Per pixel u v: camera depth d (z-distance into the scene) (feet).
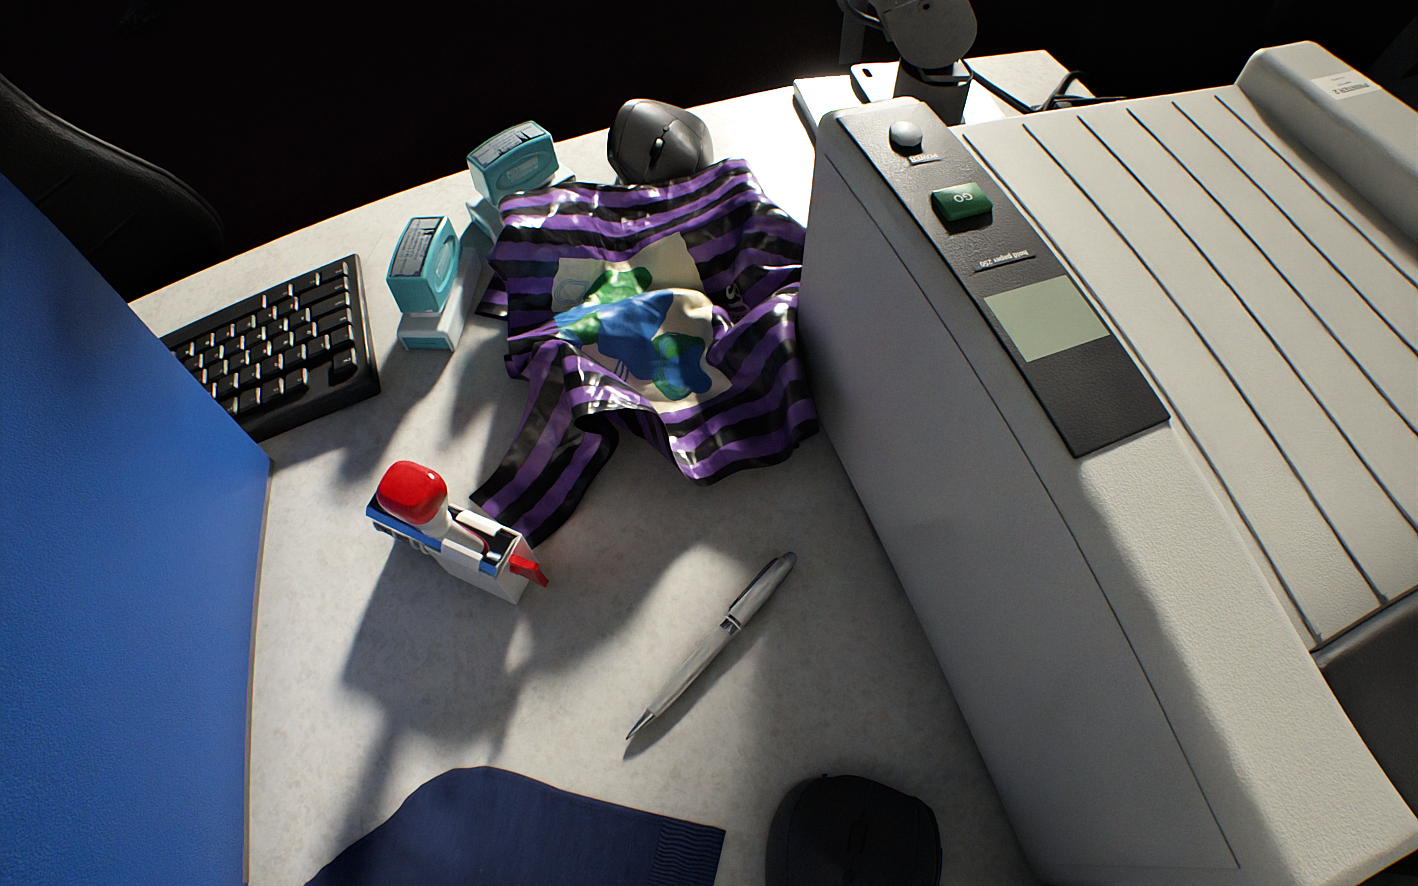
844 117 1.007
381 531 1.387
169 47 8.230
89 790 0.832
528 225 1.581
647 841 1.185
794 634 1.352
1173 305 0.945
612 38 7.293
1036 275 0.860
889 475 1.237
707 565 1.420
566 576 1.419
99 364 0.975
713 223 1.663
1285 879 0.543
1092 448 0.747
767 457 1.446
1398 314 0.936
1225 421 0.854
